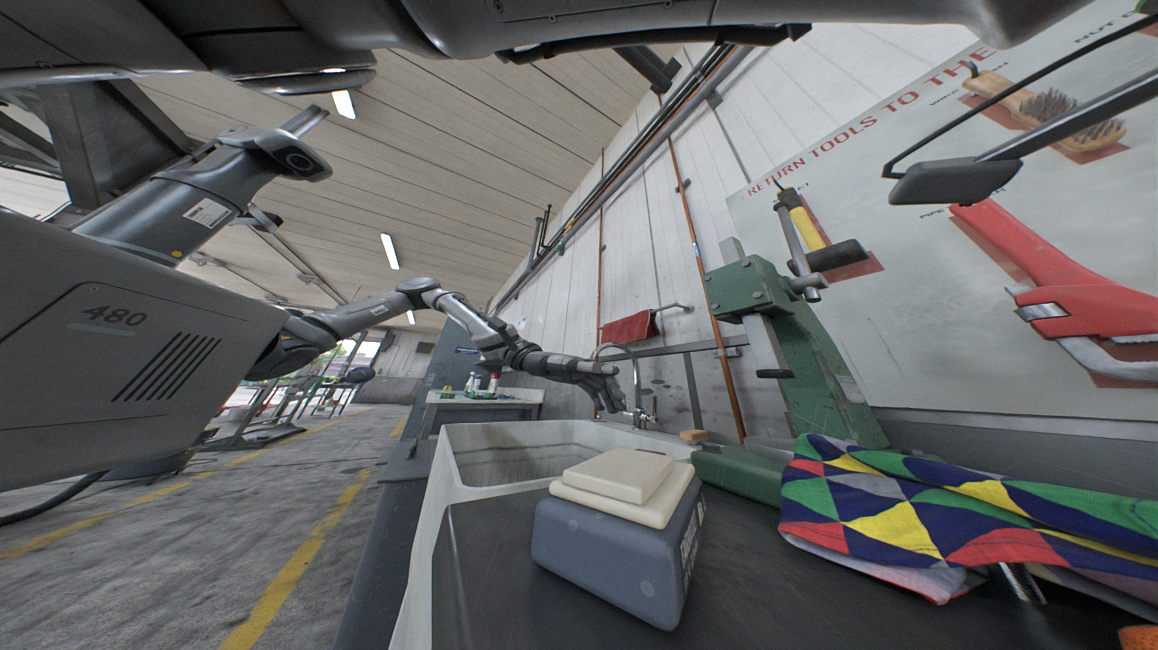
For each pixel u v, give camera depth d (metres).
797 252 0.360
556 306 1.883
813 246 0.471
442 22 0.114
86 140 1.343
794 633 0.091
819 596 0.109
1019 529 0.107
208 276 5.111
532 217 2.943
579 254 1.811
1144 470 0.236
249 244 3.799
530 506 0.180
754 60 0.893
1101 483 0.248
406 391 9.005
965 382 0.325
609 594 0.098
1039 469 0.274
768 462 0.224
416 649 0.253
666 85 1.386
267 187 2.637
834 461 0.197
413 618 0.314
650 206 1.184
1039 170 0.327
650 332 0.852
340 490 1.735
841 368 0.338
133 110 1.485
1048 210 0.313
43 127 2.074
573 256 1.911
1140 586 0.104
